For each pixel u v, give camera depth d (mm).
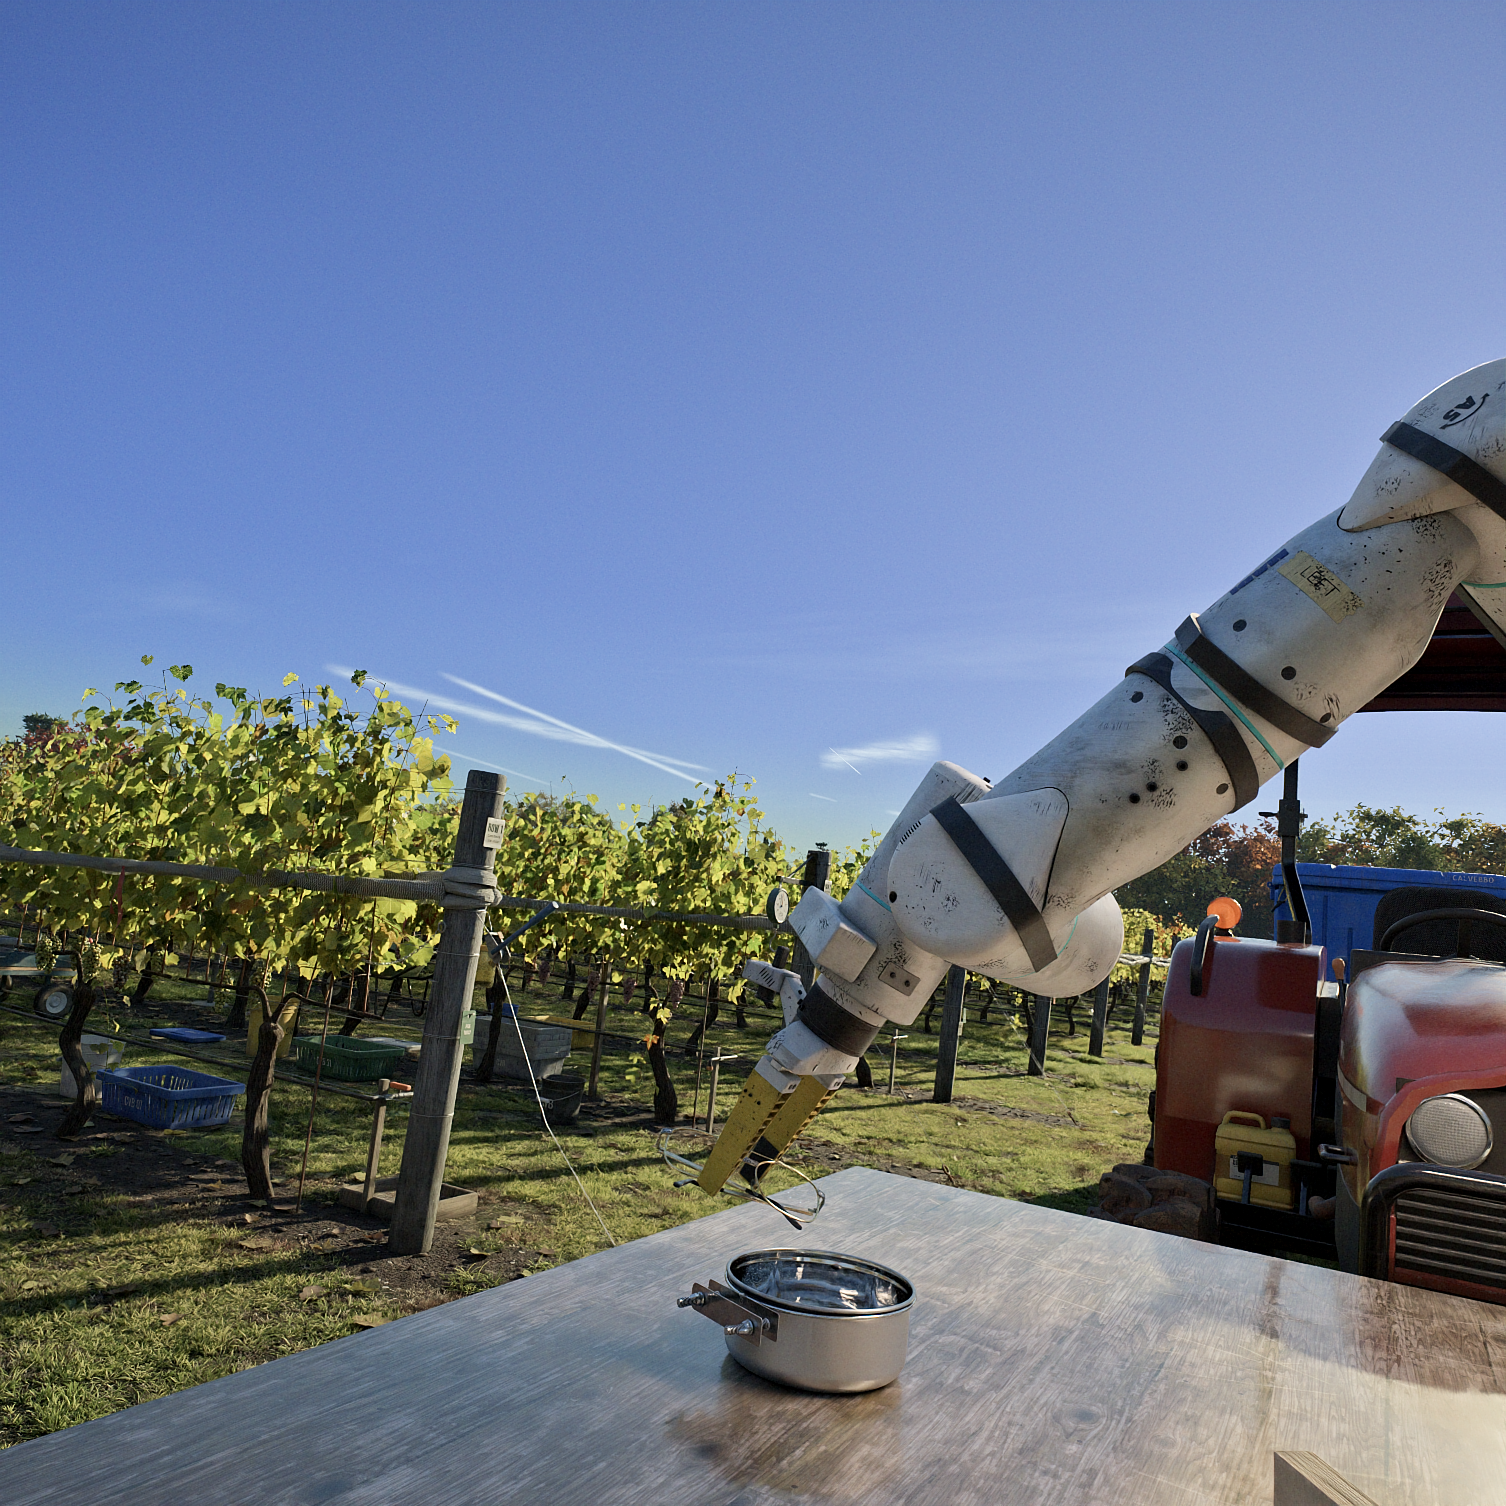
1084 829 682
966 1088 9348
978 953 687
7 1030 7143
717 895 6554
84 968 4721
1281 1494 583
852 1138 6643
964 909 691
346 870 3993
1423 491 610
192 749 4700
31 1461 647
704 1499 690
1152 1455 816
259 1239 3703
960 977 8562
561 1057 7698
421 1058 3808
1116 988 15795
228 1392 761
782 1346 865
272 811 4383
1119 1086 10622
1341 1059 2195
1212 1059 3441
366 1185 4104
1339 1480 565
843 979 854
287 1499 639
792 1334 863
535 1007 12163
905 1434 810
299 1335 2998
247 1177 4149
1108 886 695
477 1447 724
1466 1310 1267
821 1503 700
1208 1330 1109
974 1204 1541
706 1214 4634
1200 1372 992
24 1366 2633
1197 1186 2339
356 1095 4107
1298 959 3548
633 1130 6196
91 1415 2432
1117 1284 1235
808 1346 859
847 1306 996
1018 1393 905
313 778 4273
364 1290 3350
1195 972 3516
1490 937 3796
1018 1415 862
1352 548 638
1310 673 644
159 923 4477
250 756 4757
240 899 4174
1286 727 652
